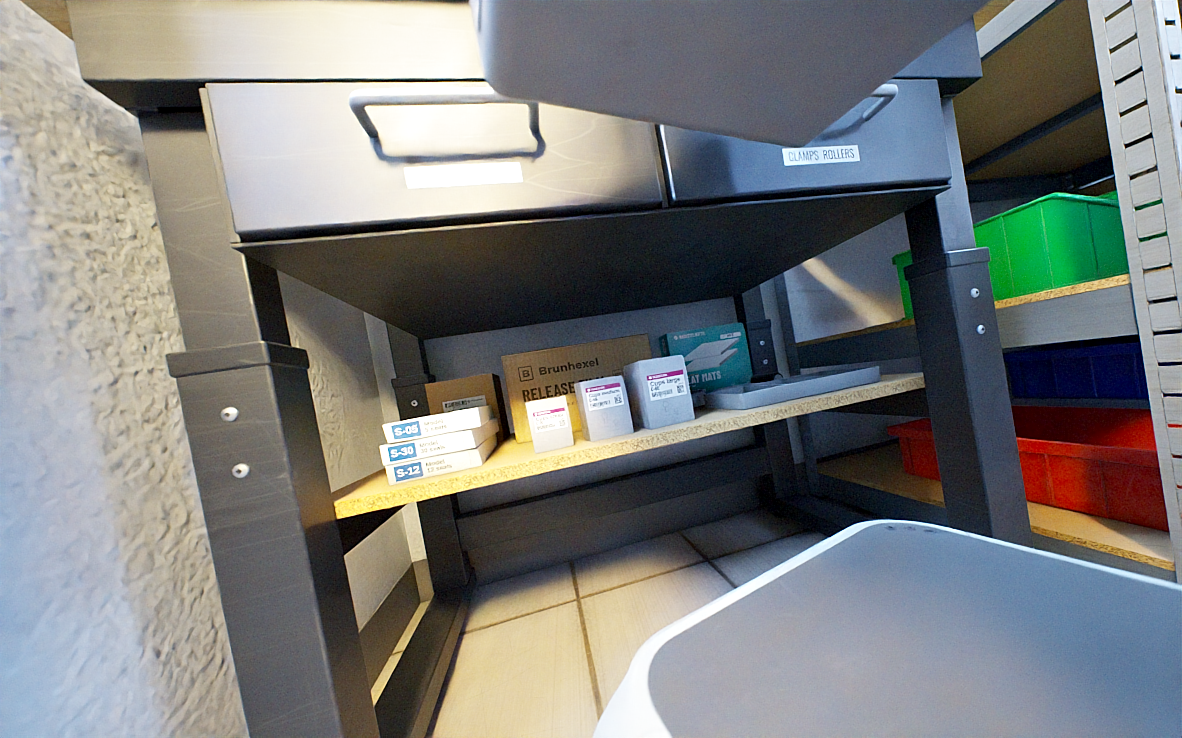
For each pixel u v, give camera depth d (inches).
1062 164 41.86
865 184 14.59
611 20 6.43
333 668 11.49
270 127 10.40
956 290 16.66
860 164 14.52
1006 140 33.49
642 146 12.67
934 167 15.28
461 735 17.27
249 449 10.98
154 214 13.59
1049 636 7.42
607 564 31.02
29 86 10.55
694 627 9.51
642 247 16.37
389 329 26.94
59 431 9.81
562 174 12.08
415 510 30.28
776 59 7.94
